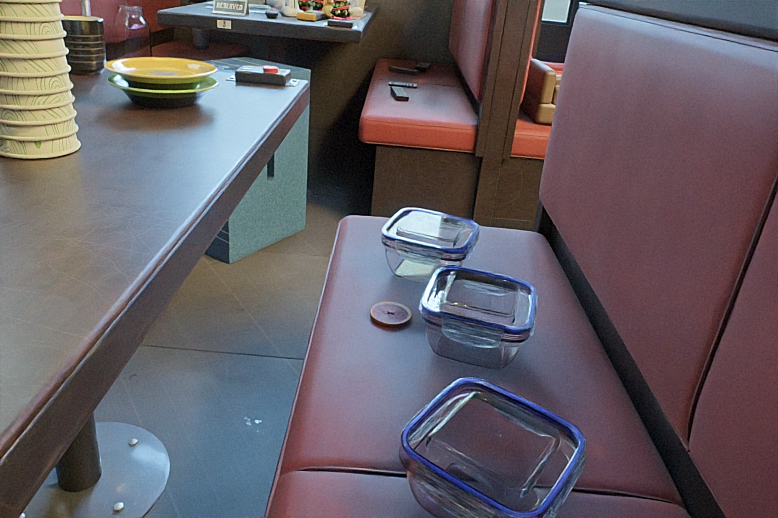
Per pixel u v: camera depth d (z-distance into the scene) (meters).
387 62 3.321
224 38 3.490
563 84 1.090
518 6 1.961
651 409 0.766
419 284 1.015
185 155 0.650
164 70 0.875
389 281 1.015
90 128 0.711
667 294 0.632
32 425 0.284
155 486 1.139
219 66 1.954
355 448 0.662
